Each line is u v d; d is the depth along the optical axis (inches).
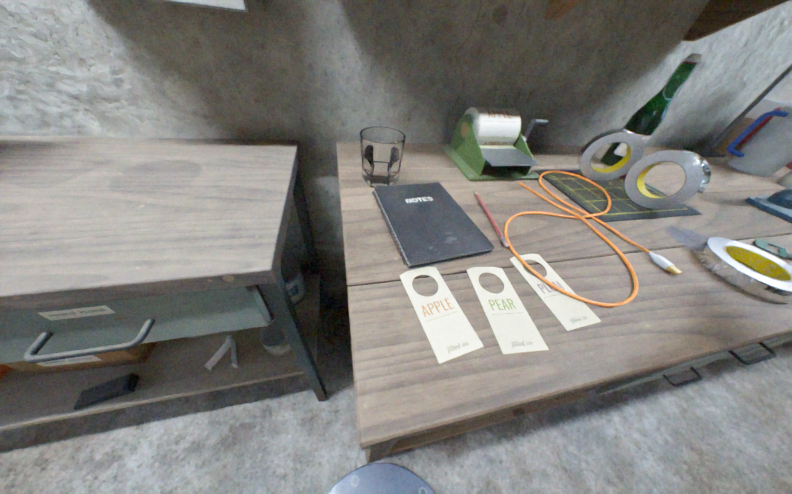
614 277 14.46
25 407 23.45
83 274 11.22
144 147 20.72
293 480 29.51
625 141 21.58
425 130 27.41
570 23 23.09
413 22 20.57
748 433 38.05
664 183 25.84
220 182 17.90
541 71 25.61
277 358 28.88
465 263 14.13
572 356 10.56
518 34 22.82
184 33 18.19
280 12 18.49
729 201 24.04
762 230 20.38
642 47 26.10
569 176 24.49
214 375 26.96
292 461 30.74
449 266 13.83
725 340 11.92
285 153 22.46
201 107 21.56
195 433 31.82
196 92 20.76
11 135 20.15
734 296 14.25
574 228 17.90
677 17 24.74
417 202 17.63
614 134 21.50
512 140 23.74
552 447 34.35
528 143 31.58
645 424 37.60
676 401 40.55
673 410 39.48
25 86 18.35
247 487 28.72
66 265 11.48
